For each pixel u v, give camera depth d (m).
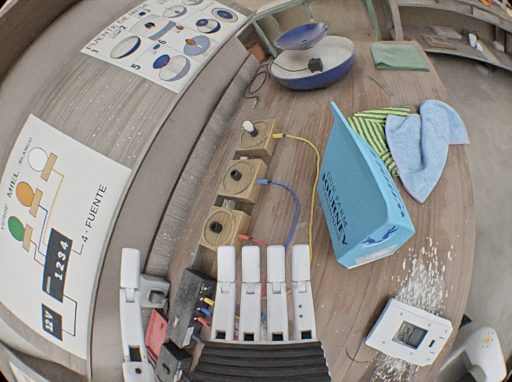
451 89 0.882
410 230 0.113
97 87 0.253
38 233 0.174
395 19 0.815
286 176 0.429
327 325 0.253
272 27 1.876
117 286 0.387
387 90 0.373
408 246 0.240
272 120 0.483
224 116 0.645
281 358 0.080
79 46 0.217
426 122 0.264
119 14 0.262
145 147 0.288
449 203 0.219
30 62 0.126
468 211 0.190
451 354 0.229
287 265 0.340
